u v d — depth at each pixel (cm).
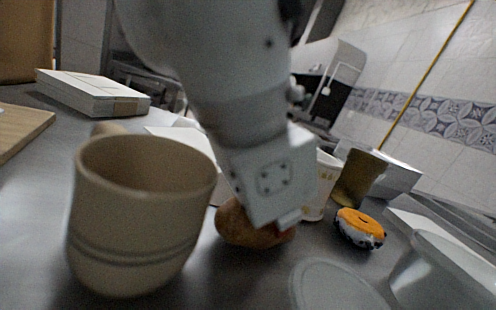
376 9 262.3
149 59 13.9
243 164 12.6
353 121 246.1
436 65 171.2
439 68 168.2
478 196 125.3
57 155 25.4
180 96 269.1
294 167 14.0
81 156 11.4
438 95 163.2
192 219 12.9
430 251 37.1
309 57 308.1
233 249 21.9
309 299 19.7
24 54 39.9
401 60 205.3
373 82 232.9
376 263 29.0
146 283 12.7
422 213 60.1
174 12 9.5
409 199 69.8
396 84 203.1
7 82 37.8
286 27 11.5
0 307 11.8
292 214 16.6
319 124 277.6
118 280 11.8
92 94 37.1
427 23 189.6
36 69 38.8
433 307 25.0
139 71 153.0
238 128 12.6
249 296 17.8
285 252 24.4
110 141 14.6
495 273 35.5
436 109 161.7
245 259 21.3
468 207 97.2
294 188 15.1
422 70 181.6
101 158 14.3
